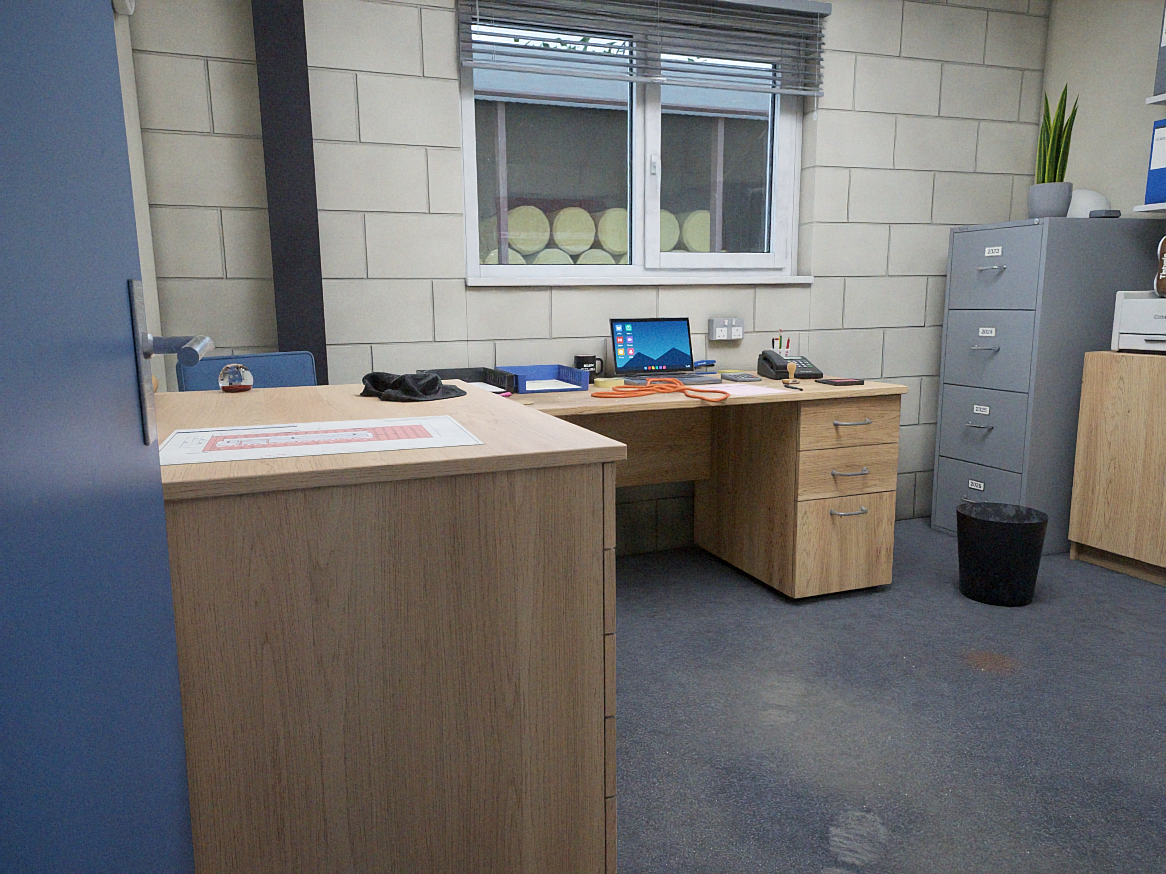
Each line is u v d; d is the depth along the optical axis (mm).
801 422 2740
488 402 1588
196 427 1317
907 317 3754
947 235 3763
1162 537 2979
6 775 379
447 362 3040
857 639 2581
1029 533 2773
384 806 1090
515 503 1091
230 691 998
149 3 2556
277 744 1028
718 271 3493
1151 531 3013
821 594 2940
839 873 1552
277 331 2726
